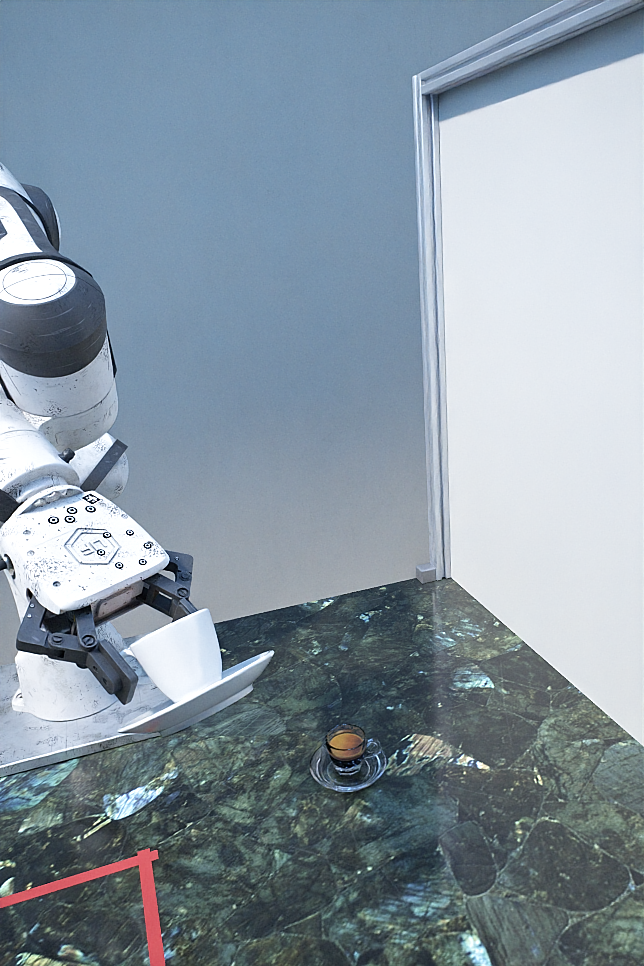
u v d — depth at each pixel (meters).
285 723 1.026
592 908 0.719
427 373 1.278
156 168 1.745
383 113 1.864
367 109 1.850
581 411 0.926
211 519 2.049
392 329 2.044
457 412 1.253
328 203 1.889
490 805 0.854
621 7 0.709
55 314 0.581
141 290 1.816
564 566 1.024
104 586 0.547
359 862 0.793
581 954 0.676
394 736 0.982
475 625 1.230
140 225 1.771
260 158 1.808
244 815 0.870
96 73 1.651
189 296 1.854
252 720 1.038
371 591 1.372
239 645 1.229
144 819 0.876
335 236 1.920
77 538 0.572
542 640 1.117
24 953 0.721
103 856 0.828
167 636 0.512
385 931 0.713
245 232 1.849
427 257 1.196
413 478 2.204
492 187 1.028
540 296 0.966
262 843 0.828
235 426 1.990
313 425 2.057
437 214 1.180
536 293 0.973
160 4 1.649
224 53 1.716
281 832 0.841
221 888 0.775
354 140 1.863
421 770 0.917
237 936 0.721
